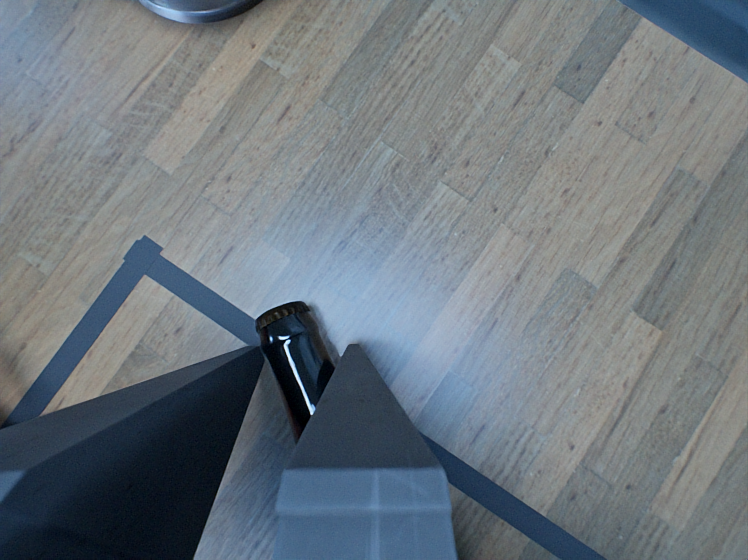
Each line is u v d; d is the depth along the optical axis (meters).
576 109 0.154
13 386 0.146
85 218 0.151
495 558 0.141
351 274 0.149
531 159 0.152
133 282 0.148
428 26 0.157
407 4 0.157
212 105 0.154
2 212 0.151
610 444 0.144
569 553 0.141
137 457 0.067
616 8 0.157
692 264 0.149
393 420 0.060
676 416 0.145
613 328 0.147
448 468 0.143
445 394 0.146
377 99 0.154
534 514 0.142
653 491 0.143
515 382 0.146
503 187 0.152
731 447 0.144
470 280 0.149
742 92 0.155
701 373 0.146
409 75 0.155
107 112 0.154
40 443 0.054
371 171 0.152
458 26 0.157
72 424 0.062
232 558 0.141
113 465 0.061
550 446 0.144
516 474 0.143
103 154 0.153
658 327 0.147
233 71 0.155
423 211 0.151
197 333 0.147
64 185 0.152
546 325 0.148
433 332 0.147
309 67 0.155
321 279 0.149
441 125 0.154
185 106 0.154
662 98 0.154
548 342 0.147
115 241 0.150
